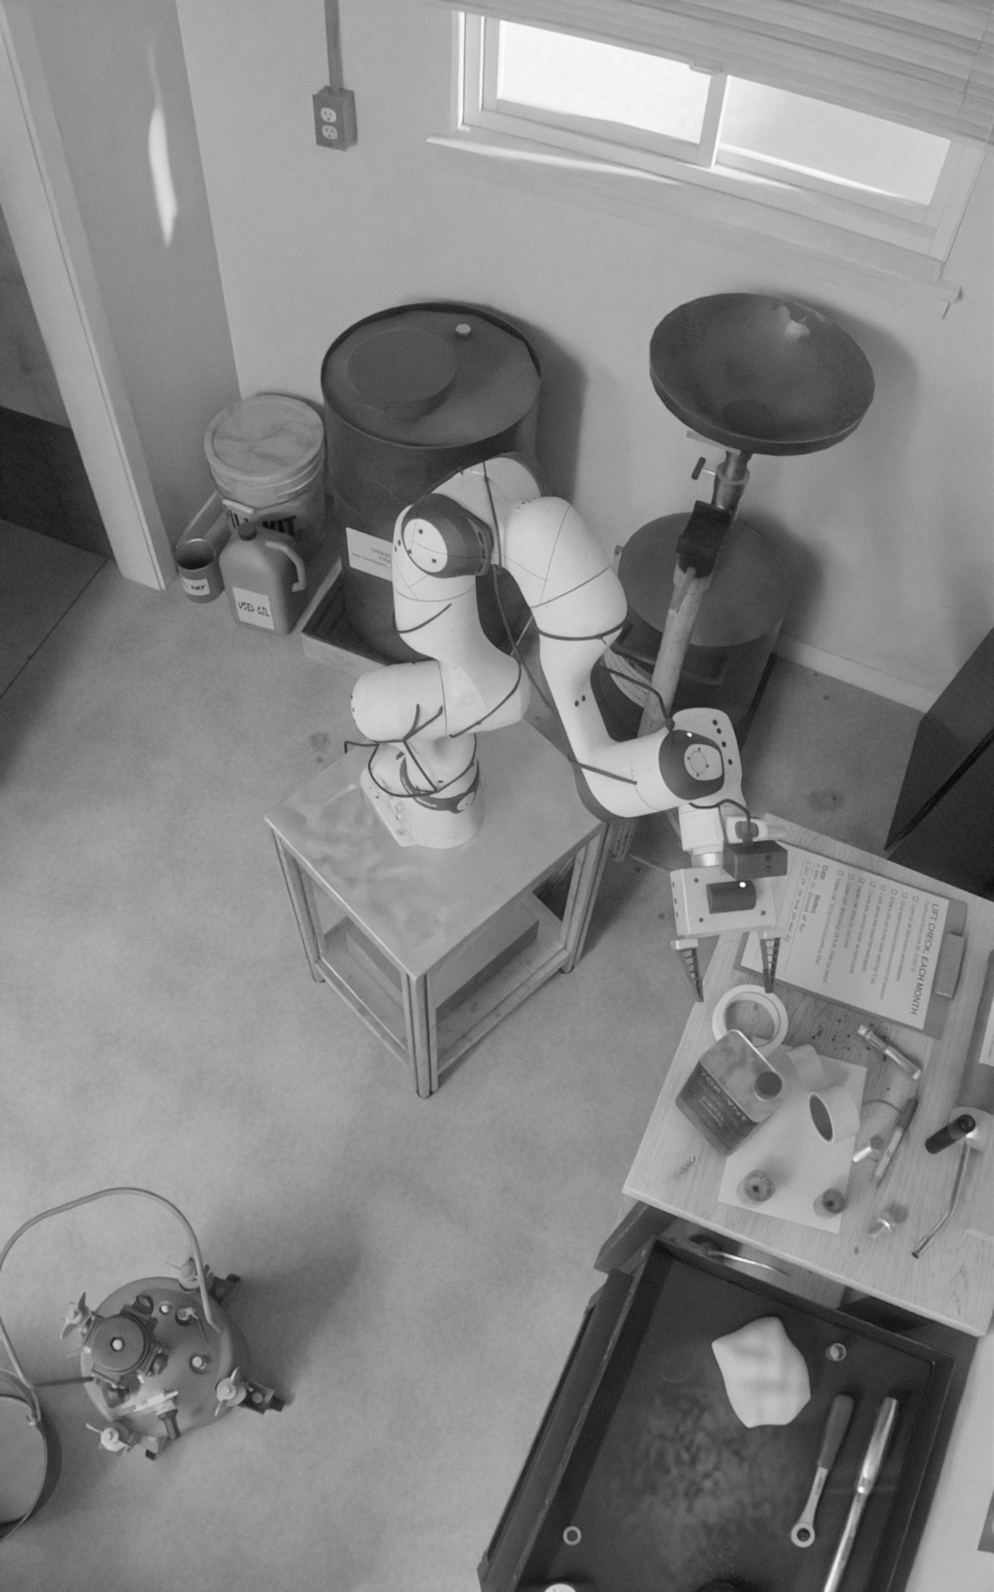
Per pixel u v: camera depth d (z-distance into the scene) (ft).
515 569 4.551
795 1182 4.972
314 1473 6.837
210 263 8.956
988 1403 4.387
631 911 8.842
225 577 9.575
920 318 6.944
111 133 7.192
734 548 8.220
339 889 6.240
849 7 5.493
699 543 5.701
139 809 9.189
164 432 9.349
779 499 8.681
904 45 5.542
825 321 6.861
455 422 7.652
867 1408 4.685
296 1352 7.211
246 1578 6.506
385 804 6.470
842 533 8.676
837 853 5.798
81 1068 8.122
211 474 10.361
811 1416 4.671
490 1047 8.288
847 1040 5.306
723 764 4.799
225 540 10.610
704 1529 4.442
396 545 4.957
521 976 8.046
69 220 7.116
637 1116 8.054
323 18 6.898
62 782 9.296
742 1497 4.506
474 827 6.384
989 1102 4.975
